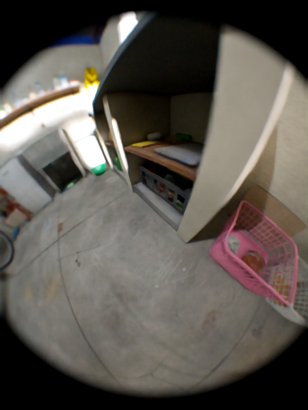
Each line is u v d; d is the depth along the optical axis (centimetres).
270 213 34.5
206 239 54.5
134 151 43.8
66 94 42.9
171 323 24.3
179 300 32.7
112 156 104.0
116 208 76.0
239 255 43.1
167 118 56.0
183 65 9.5
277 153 20.3
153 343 16.3
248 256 35.3
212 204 21.8
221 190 17.5
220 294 31.0
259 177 35.0
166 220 62.8
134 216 69.9
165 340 17.5
